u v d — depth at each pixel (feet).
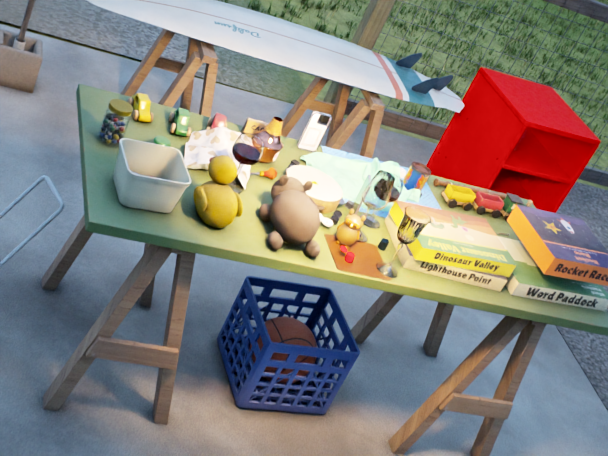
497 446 12.600
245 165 10.444
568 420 13.729
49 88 15.429
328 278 9.589
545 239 10.617
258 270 13.661
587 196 20.877
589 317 10.901
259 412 11.324
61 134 14.474
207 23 14.304
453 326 14.519
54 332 11.038
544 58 28.066
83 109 10.145
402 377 12.984
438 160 17.539
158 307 12.131
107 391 10.628
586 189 21.183
